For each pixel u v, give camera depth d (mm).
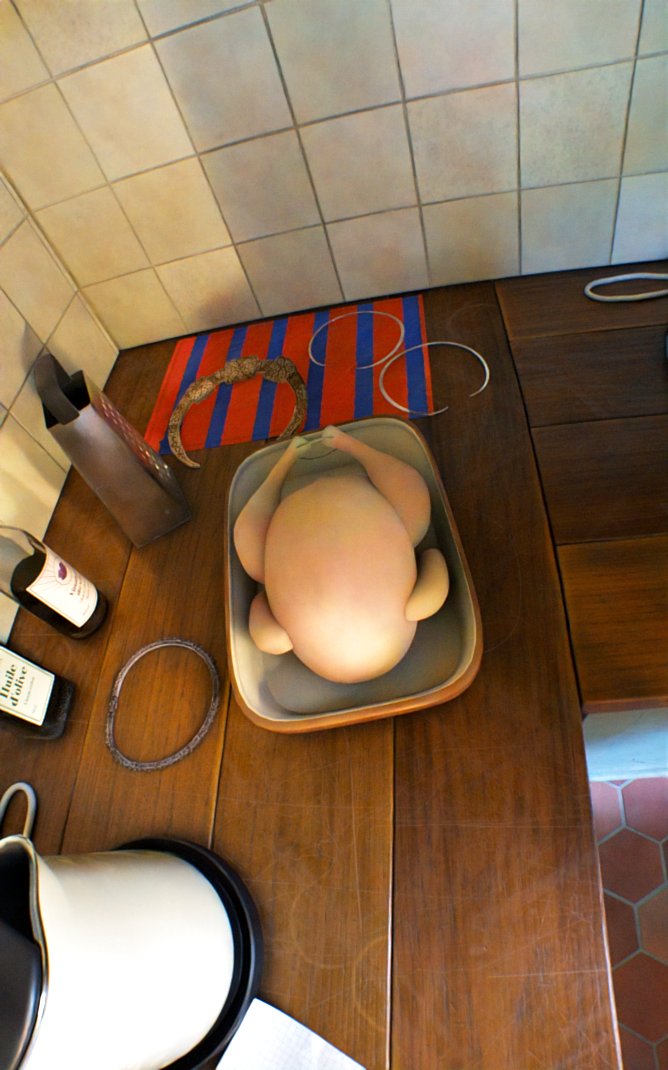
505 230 682
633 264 702
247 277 769
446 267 737
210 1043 334
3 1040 197
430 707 454
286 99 560
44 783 497
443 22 488
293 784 445
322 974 360
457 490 567
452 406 632
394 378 681
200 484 663
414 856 393
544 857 369
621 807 1101
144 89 550
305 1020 345
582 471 541
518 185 631
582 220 658
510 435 589
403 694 458
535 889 359
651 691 413
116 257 738
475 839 389
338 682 451
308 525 439
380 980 350
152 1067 291
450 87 540
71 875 276
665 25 471
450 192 644
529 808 391
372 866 396
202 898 358
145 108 568
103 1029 237
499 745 423
